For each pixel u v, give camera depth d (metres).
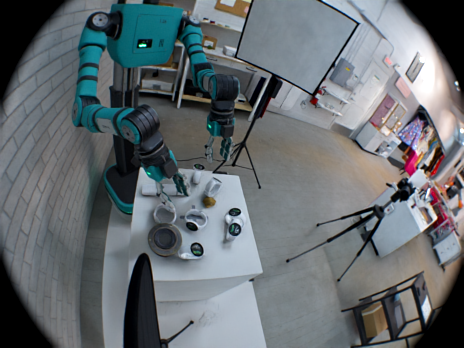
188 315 1.017
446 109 3.965
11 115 0.280
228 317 1.086
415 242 2.563
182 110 2.545
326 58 0.840
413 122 4.081
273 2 0.690
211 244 0.579
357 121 4.096
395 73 2.951
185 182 0.485
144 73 2.487
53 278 0.549
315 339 1.085
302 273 1.495
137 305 0.124
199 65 0.624
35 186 0.489
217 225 0.633
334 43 0.745
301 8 0.662
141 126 0.316
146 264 0.287
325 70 0.902
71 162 0.841
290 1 0.651
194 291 0.698
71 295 0.692
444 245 2.403
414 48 2.299
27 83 0.319
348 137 4.506
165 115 2.339
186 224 0.574
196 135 2.261
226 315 1.093
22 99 0.319
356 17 2.031
